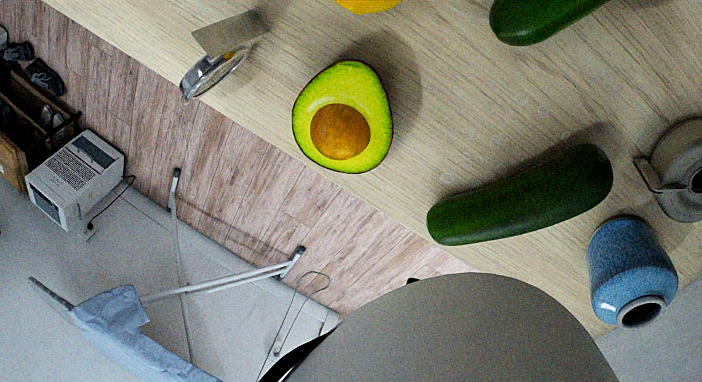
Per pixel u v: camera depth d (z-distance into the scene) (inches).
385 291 73.61
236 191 67.28
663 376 9.93
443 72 9.36
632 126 8.50
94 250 63.27
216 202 70.84
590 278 9.98
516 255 12.45
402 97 10.12
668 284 7.90
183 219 77.76
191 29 10.37
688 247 10.03
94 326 41.93
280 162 60.20
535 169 9.36
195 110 58.23
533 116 9.33
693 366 8.90
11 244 52.94
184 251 74.59
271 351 69.38
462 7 8.18
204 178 67.61
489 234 10.12
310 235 69.05
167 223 75.95
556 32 6.82
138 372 49.64
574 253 11.69
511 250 12.37
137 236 70.62
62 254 58.69
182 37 10.62
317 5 9.09
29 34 57.16
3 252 51.02
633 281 8.25
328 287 77.83
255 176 63.63
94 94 62.38
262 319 73.89
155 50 11.15
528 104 9.18
